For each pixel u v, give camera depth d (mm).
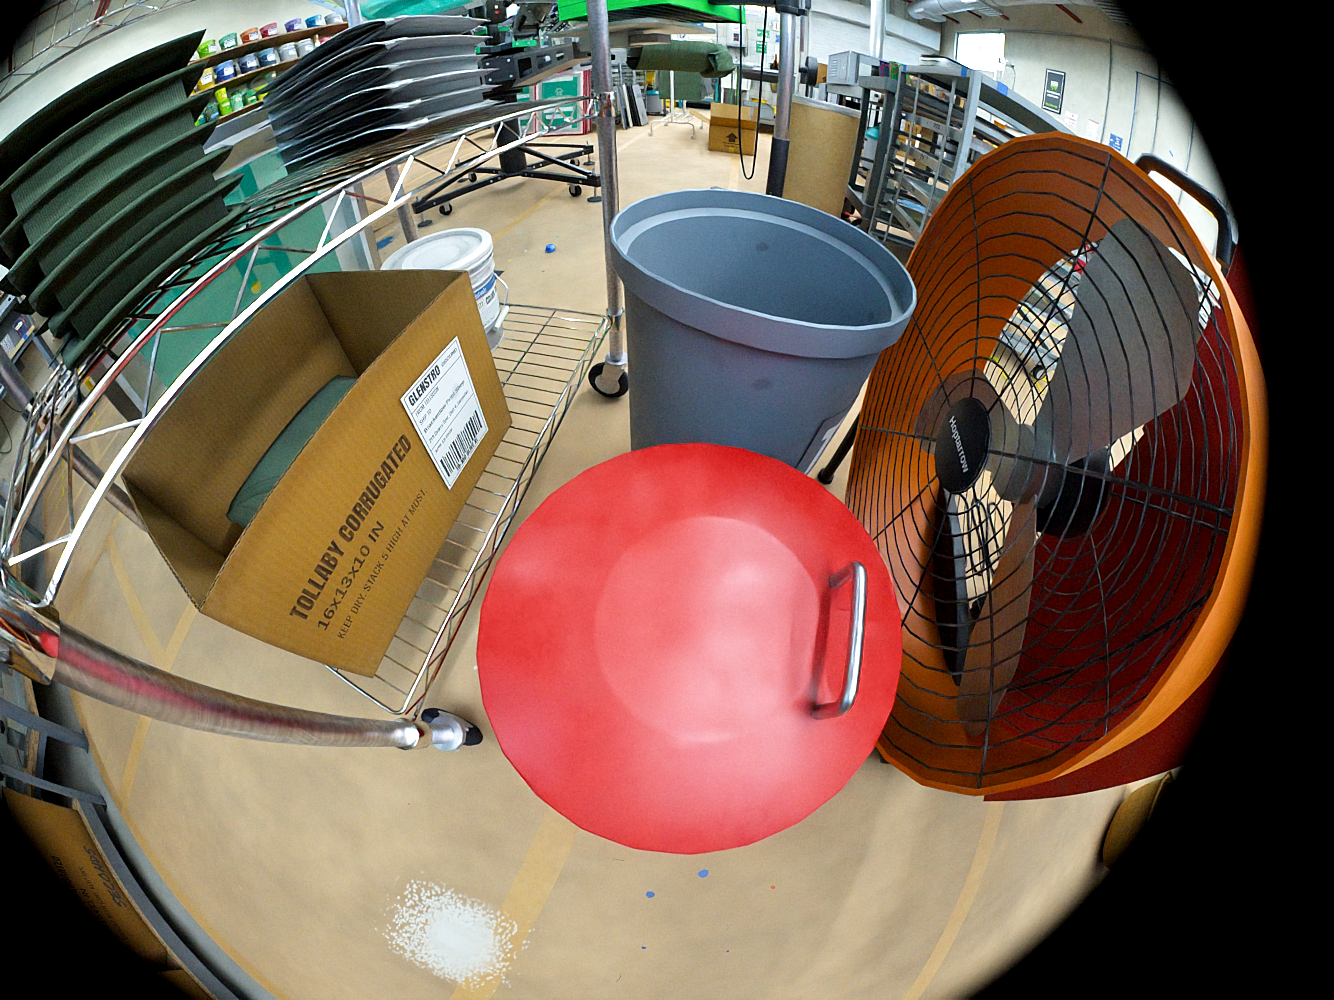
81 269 78
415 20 217
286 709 178
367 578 345
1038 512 240
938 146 894
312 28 1965
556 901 306
